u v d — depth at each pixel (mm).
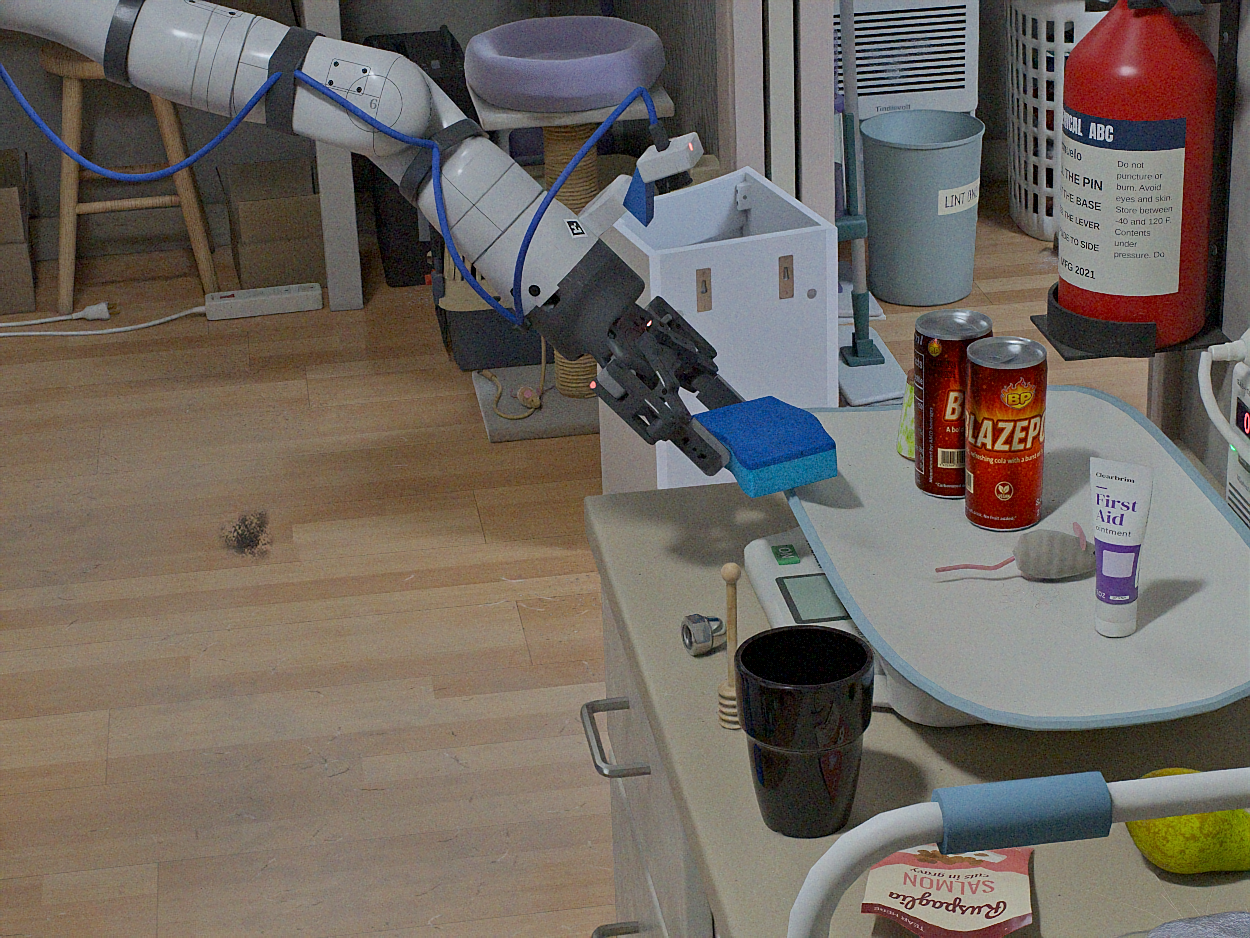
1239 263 1933
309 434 4229
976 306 4653
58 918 2962
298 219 4798
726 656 1751
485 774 3221
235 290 4875
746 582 1852
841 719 1497
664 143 1738
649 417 1782
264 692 3436
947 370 1806
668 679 1725
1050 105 4839
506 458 4111
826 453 1769
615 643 1964
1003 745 1630
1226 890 1473
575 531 3855
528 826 3107
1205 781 872
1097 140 1886
